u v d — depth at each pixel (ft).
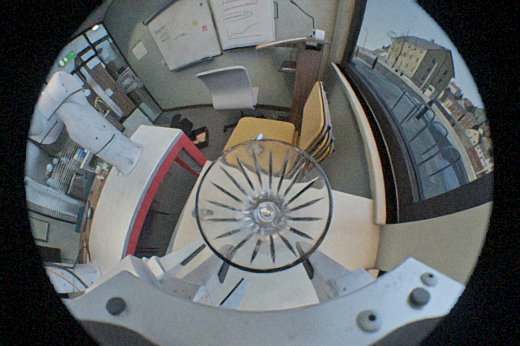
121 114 9.064
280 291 0.497
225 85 2.629
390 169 0.673
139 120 8.010
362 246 0.535
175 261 0.232
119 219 0.704
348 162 1.321
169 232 3.382
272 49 2.728
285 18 1.587
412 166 0.492
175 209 3.745
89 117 0.322
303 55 1.629
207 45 2.719
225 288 0.524
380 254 0.452
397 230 0.395
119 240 0.606
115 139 0.679
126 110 9.215
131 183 0.874
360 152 1.056
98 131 0.459
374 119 0.932
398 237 0.367
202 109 6.228
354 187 1.078
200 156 1.543
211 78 2.312
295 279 0.523
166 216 3.649
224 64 3.585
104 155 0.603
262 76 3.888
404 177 0.524
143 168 0.931
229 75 2.238
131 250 0.673
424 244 0.175
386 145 0.775
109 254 0.521
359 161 1.060
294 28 1.841
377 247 0.502
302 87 2.377
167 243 3.204
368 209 0.630
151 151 1.019
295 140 2.438
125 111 9.122
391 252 0.371
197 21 1.695
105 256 0.500
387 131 0.749
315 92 1.340
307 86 2.304
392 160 0.682
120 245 0.584
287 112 5.251
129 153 0.885
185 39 2.340
